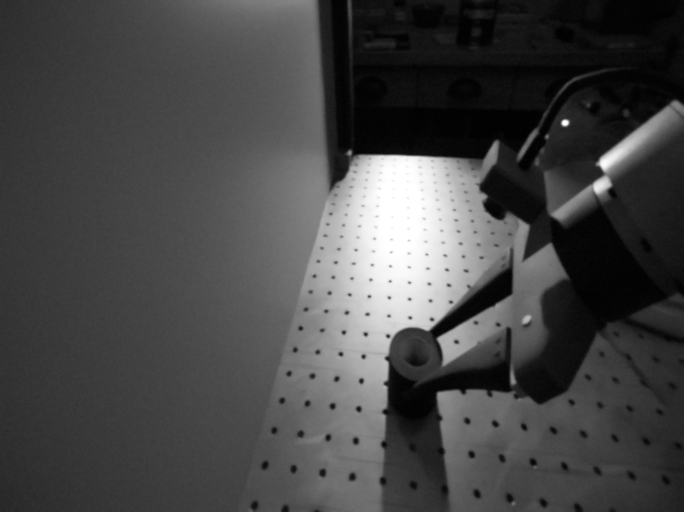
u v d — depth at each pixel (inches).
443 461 11.22
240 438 10.41
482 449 11.46
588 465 11.05
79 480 4.95
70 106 4.59
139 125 5.82
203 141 7.80
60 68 4.44
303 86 15.99
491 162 7.63
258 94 10.81
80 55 4.71
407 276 17.52
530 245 8.08
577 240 7.32
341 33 22.56
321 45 19.38
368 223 20.91
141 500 6.23
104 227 5.19
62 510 4.71
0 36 3.77
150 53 6.02
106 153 5.18
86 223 4.88
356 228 20.58
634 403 12.49
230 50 8.89
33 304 4.21
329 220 21.24
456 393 12.91
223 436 9.29
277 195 12.99
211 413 8.60
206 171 7.97
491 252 18.70
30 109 4.10
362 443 11.69
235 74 9.21
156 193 6.30
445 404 12.61
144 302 6.10
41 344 4.33
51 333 4.45
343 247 19.32
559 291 7.57
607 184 7.21
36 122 4.17
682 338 14.32
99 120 5.04
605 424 11.97
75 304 4.76
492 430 11.89
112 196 5.32
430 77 38.61
